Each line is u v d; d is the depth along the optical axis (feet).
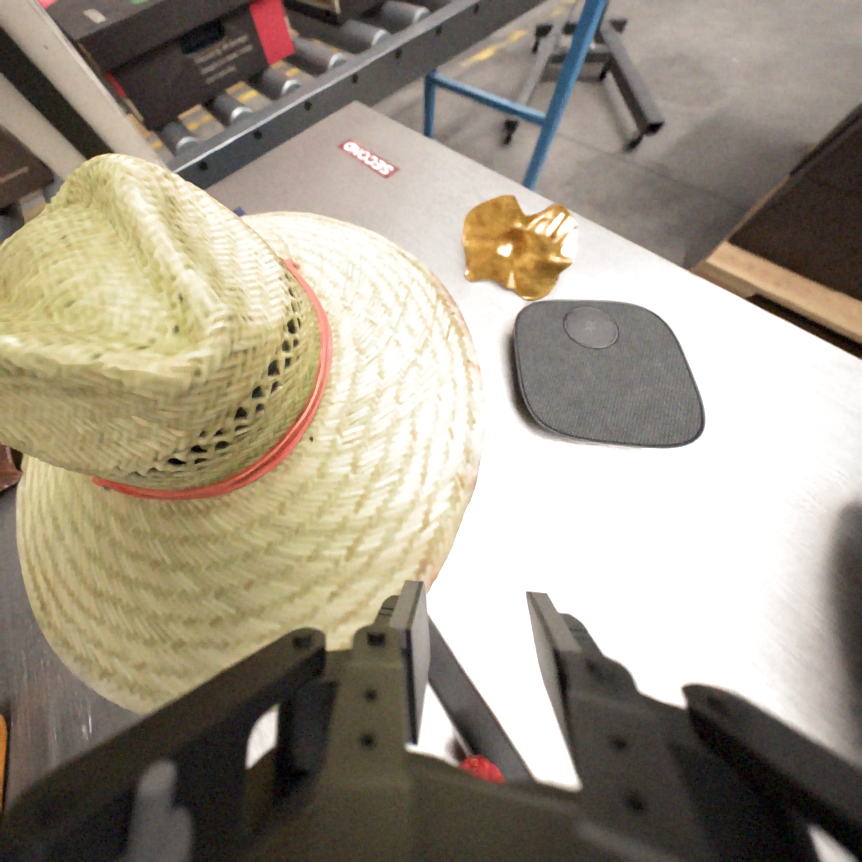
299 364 0.540
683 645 0.499
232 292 0.422
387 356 0.719
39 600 0.655
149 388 0.345
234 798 0.184
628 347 0.676
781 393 0.643
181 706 0.197
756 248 2.989
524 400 0.658
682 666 0.489
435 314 0.808
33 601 0.661
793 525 0.546
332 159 1.284
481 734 0.500
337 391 0.662
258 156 1.705
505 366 0.760
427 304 0.822
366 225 1.068
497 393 0.732
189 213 0.493
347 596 0.558
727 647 0.491
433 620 0.560
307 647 0.252
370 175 1.195
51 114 0.903
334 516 0.586
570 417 0.628
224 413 0.417
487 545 0.599
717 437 0.624
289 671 0.227
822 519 0.544
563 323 0.730
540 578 0.564
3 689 0.608
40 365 0.325
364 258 0.895
